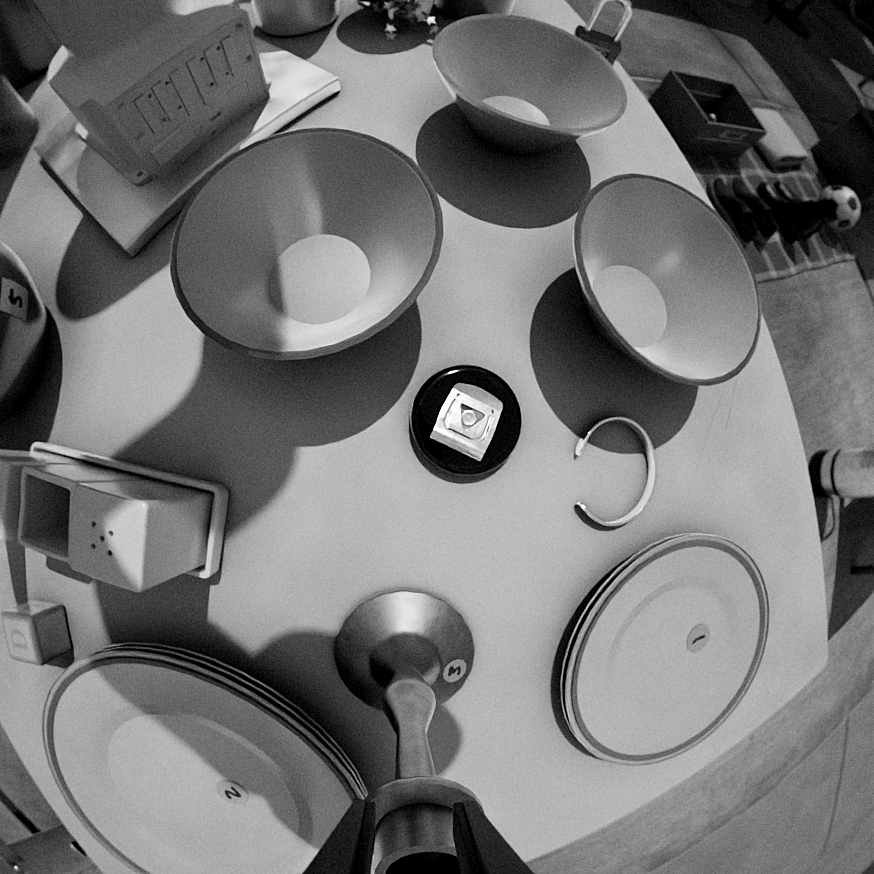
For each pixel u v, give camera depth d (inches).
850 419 48.02
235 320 6.94
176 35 5.31
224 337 6.20
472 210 9.58
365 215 8.17
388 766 8.31
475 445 8.45
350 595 8.55
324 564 8.52
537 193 9.90
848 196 42.81
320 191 7.82
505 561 9.08
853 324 50.10
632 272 9.81
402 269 7.62
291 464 8.57
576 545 9.34
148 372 8.19
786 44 60.57
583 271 7.15
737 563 9.19
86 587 7.56
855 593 46.46
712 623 9.27
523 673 8.95
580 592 9.28
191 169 8.08
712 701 8.98
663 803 39.28
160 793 6.70
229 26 5.65
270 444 8.53
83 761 6.21
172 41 5.29
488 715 8.76
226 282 7.27
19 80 7.16
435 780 3.61
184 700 6.85
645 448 9.70
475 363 9.29
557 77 8.97
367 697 8.15
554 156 10.10
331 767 6.93
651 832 38.78
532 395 9.43
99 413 7.93
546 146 8.82
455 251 9.43
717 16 55.44
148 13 4.60
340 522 8.64
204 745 7.04
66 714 6.20
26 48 6.21
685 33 51.51
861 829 47.32
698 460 10.00
